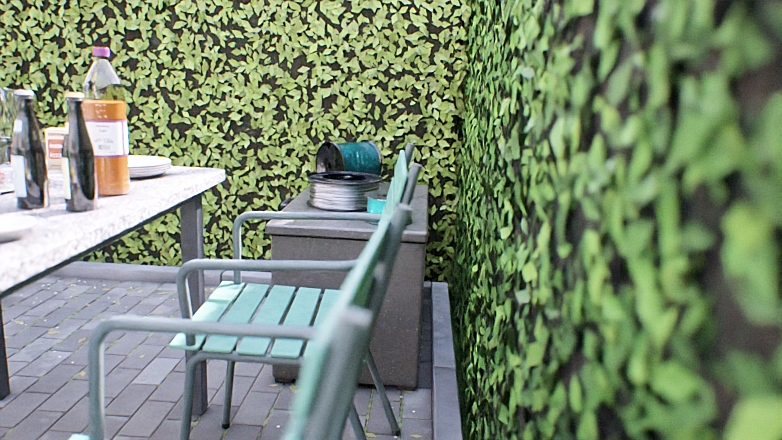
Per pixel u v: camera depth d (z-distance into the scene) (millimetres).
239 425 1857
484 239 1693
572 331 705
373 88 2915
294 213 1717
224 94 2967
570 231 794
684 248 450
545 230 904
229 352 1332
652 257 481
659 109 513
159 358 2265
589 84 700
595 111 707
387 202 1554
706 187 421
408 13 2835
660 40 491
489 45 1796
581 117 705
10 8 2939
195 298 1822
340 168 2569
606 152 655
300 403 452
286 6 2845
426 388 2132
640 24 570
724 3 409
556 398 753
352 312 452
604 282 638
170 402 1977
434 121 2921
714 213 407
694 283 417
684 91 447
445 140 2952
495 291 1373
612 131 586
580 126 771
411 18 2827
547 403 840
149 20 2912
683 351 403
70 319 2580
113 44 2932
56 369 2152
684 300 446
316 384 454
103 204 1305
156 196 1409
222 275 3045
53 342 2361
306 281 2028
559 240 776
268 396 2030
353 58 2890
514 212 1277
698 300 422
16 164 1207
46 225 1116
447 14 2822
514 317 1130
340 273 2015
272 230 1981
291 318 1523
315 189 2237
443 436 1736
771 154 326
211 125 2995
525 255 1046
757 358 347
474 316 1958
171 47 2920
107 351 2305
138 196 1400
